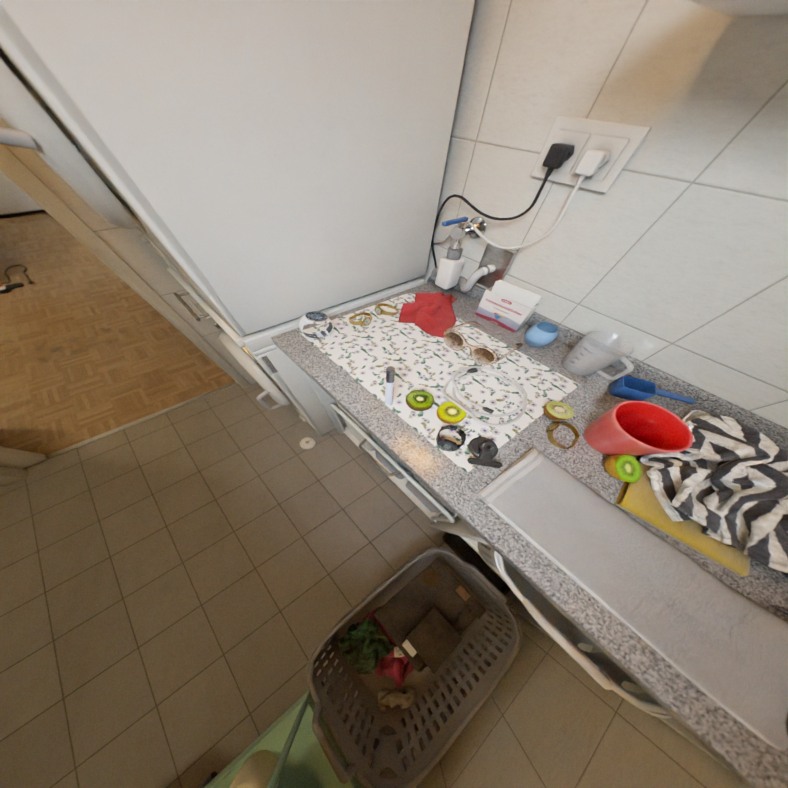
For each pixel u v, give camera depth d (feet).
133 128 0.951
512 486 1.310
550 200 1.615
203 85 0.965
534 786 1.599
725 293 1.348
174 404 4.774
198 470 4.030
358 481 4.021
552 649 2.358
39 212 10.055
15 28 0.715
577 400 1.716
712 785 1.197
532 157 1.542
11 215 9.775
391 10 1.087
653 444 1.371
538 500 1.289
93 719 2.492
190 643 2.840
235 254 1.472
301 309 2.050
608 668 1.660
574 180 1.444
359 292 2.270
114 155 0.973
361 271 2.098
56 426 4.404
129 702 2.566
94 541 3.395
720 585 1.069
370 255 2.024
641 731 1.508
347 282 2.104
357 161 1.457
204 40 0.894
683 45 1.006
